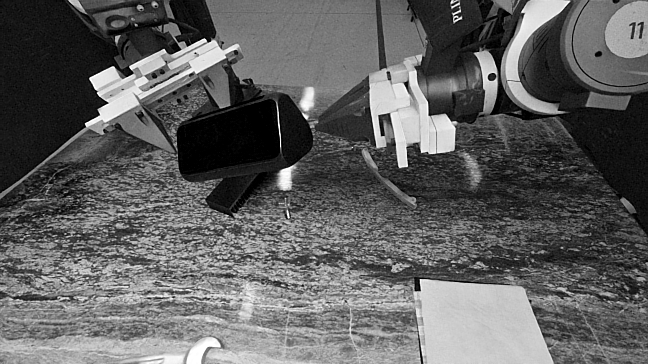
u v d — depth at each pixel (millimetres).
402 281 427
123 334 382
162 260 459
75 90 696
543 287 416
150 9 252
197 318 395
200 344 359
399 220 507
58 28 645
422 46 3228
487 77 201
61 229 507
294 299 411
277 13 4252
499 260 448
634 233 478
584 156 618
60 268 453
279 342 372
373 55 3069
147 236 493
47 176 606
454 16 160
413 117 184
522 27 169
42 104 633
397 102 195
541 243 468
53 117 658
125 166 623
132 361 350
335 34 3555
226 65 307
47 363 360
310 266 448
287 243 478
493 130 690
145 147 670
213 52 307
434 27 165
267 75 2776
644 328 375
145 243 483
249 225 505
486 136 674
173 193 563
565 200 532
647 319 383
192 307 406
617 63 124
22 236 498
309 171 600
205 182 583
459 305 389
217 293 419
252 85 828
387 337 374
